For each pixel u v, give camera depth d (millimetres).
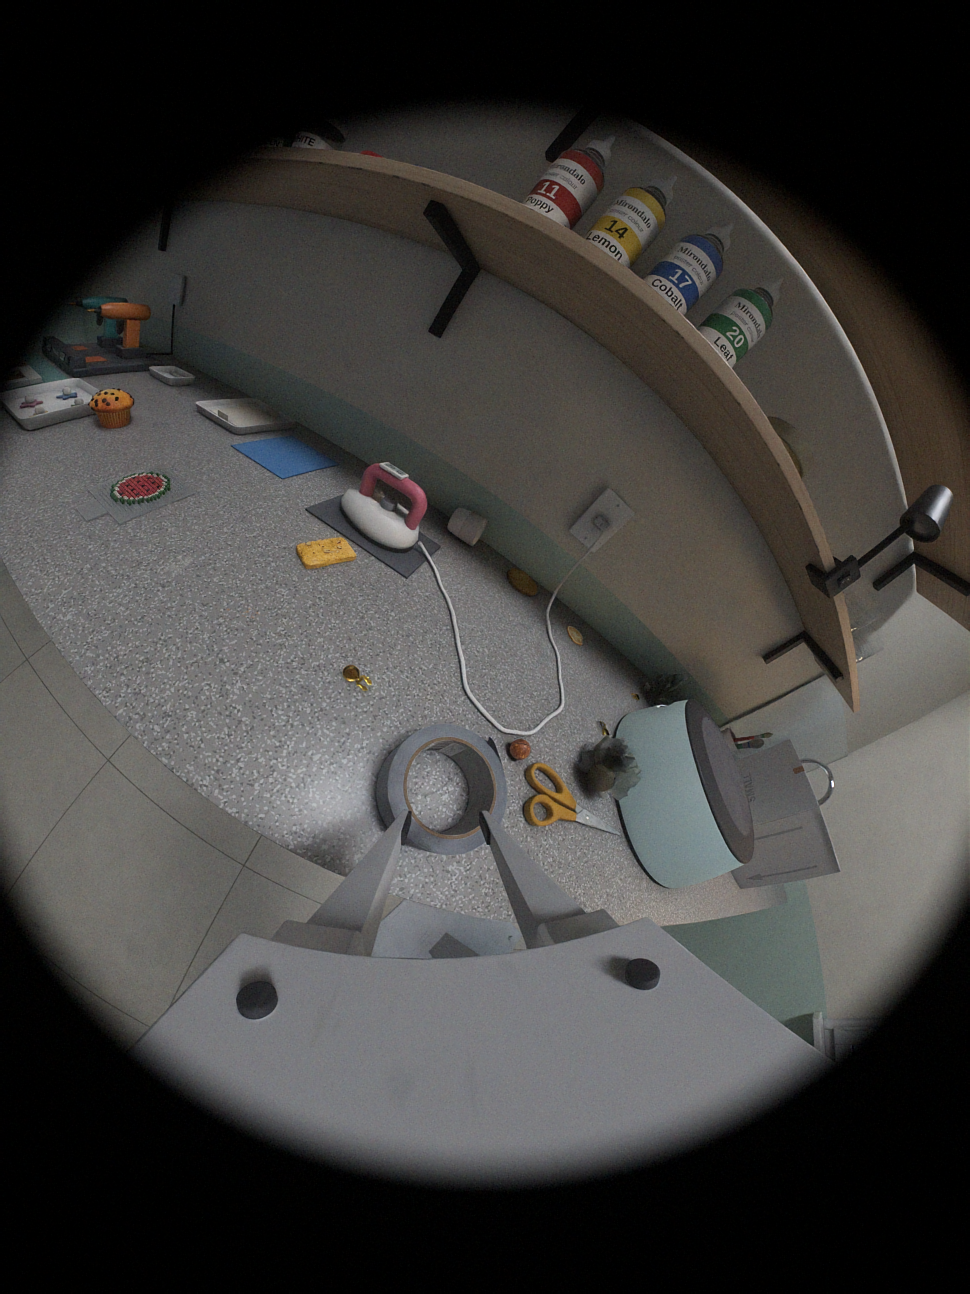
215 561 211
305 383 393
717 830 242
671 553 479
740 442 224
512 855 92
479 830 187
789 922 489
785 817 331
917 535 124
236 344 319
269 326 298
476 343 318
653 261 164
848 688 327
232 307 253
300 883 587
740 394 162
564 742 363
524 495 492
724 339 156
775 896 508
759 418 168
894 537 147
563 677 451
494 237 139
